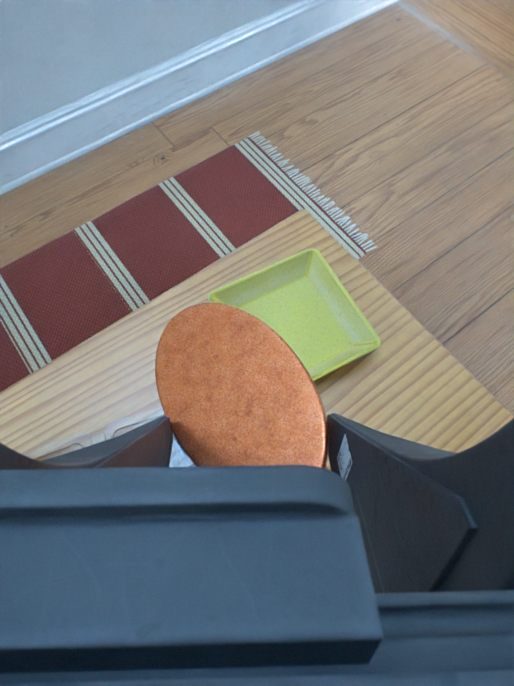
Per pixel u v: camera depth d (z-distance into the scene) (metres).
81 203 1.441
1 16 1.115
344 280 0.325
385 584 0.099
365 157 1.537
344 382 0.293
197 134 1.574
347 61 1.748
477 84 1.699
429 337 0.307
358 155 1.540
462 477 0.065
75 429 0.278
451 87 1.690
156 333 0.306
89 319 1.261
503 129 1.600
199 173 1.491
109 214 1.416
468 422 0.283
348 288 0.323
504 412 0.285
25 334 1.239
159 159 1.523
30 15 1.151
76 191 1.461
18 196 1.450
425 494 0.076
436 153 1.548
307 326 0.304
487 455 0.058
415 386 0.292
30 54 1.219
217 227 1.399
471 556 0.064
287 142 1.563
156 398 0.287
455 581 0.069
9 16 1.125
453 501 0.066
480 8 1.901
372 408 0.286
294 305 0.311
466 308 1.294
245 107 1.634
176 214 1.419
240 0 1.484
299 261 0.313
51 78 1.300
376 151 1.549
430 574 0.075
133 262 1.341
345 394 0.289
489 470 0.058
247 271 0.328
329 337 0.301
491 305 1.299
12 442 0.275
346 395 0.289
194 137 1.568
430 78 1.711
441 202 1.457
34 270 1.326
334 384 0.292
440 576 0.072
